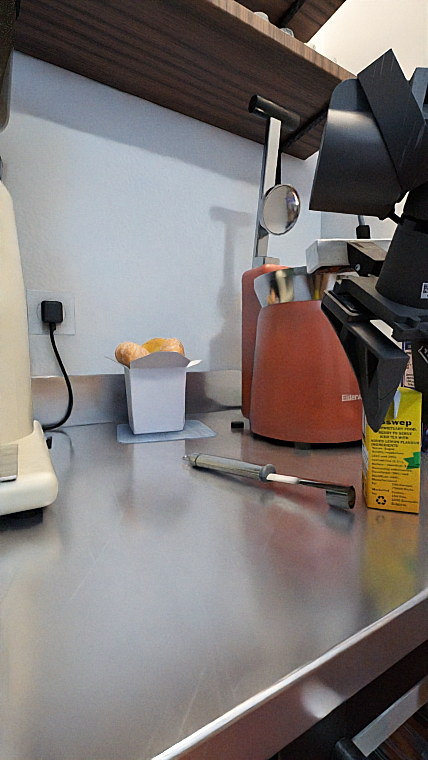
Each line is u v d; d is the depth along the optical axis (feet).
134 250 2.352
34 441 1.252
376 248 1.024
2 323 1.209
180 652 0.505
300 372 1.601
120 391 2.310
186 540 0.812
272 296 1.707
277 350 1.668
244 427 2.097
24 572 0.695
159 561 0.729
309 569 0.699
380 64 0.648
